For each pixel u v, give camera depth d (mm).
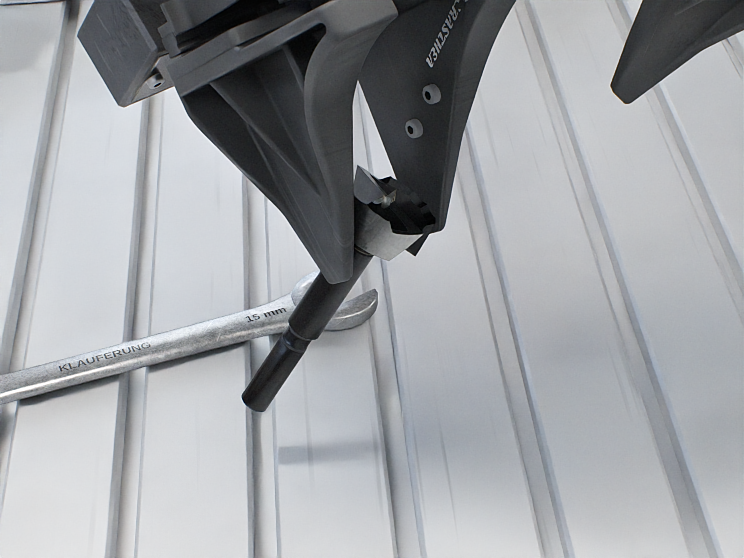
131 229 686
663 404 586
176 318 634
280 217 688
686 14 474
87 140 747
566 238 665
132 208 699
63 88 813
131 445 593
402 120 523
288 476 558
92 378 600
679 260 648
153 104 795
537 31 822
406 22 502
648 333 612
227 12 494
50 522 546
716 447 559
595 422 573
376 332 640
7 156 739
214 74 474
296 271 656
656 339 609
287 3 500
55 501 554
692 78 765
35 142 748
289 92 480
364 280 650
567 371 596
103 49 551
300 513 543
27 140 750
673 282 637
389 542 531
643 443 563
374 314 649
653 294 631
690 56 489
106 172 724
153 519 545
